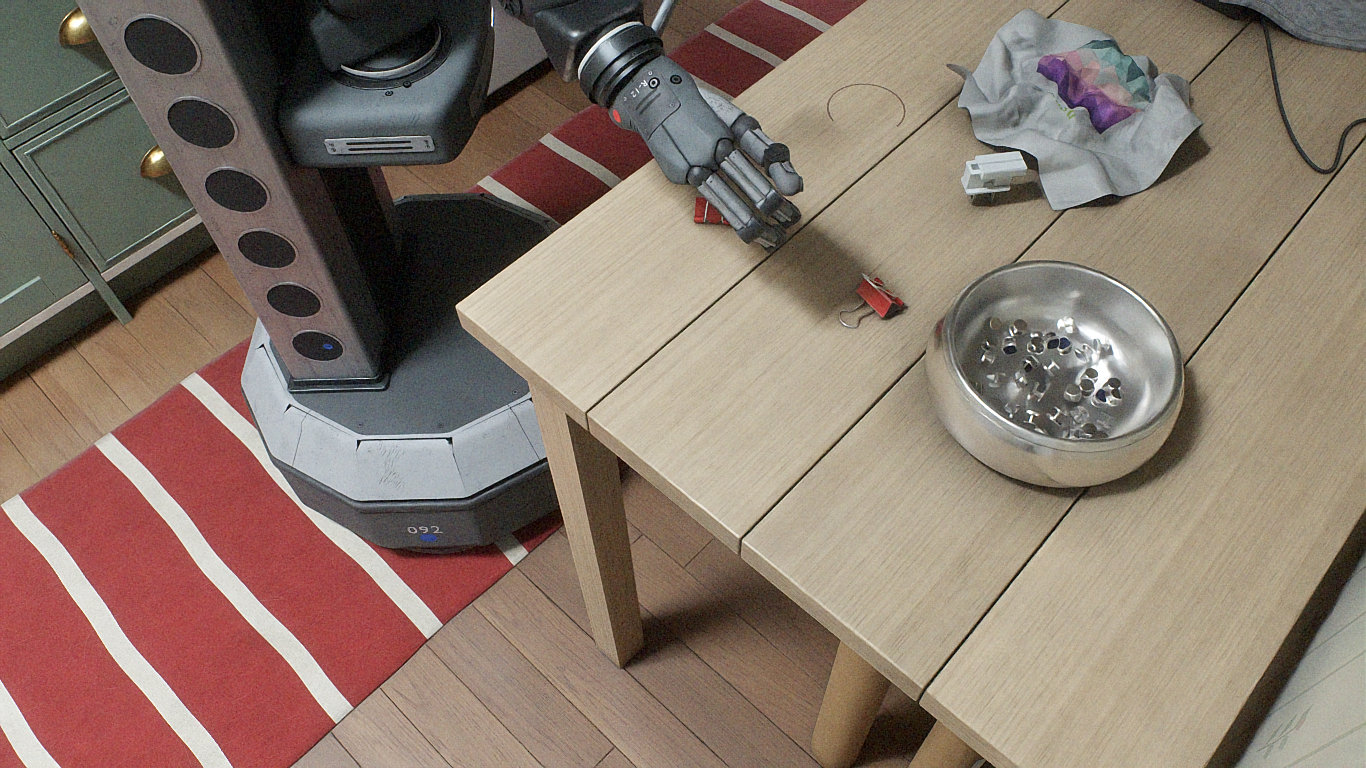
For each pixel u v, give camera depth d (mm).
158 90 959
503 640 1433
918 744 1341
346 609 1458
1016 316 764
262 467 1595
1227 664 624
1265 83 932
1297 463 704
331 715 1371
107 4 881
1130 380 729
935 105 921
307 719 1369
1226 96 923
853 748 1240
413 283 1467
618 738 1352
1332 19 978
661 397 745
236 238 1126
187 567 1500
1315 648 669
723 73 2118
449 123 1048
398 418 1335
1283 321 774
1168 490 694
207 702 1384
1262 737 636
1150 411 700
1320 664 629
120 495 1571
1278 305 783
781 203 669
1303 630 739
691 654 1416
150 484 1581
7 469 1607
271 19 1028
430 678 1403
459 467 1328
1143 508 686
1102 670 624
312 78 1055
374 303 1348
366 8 981
